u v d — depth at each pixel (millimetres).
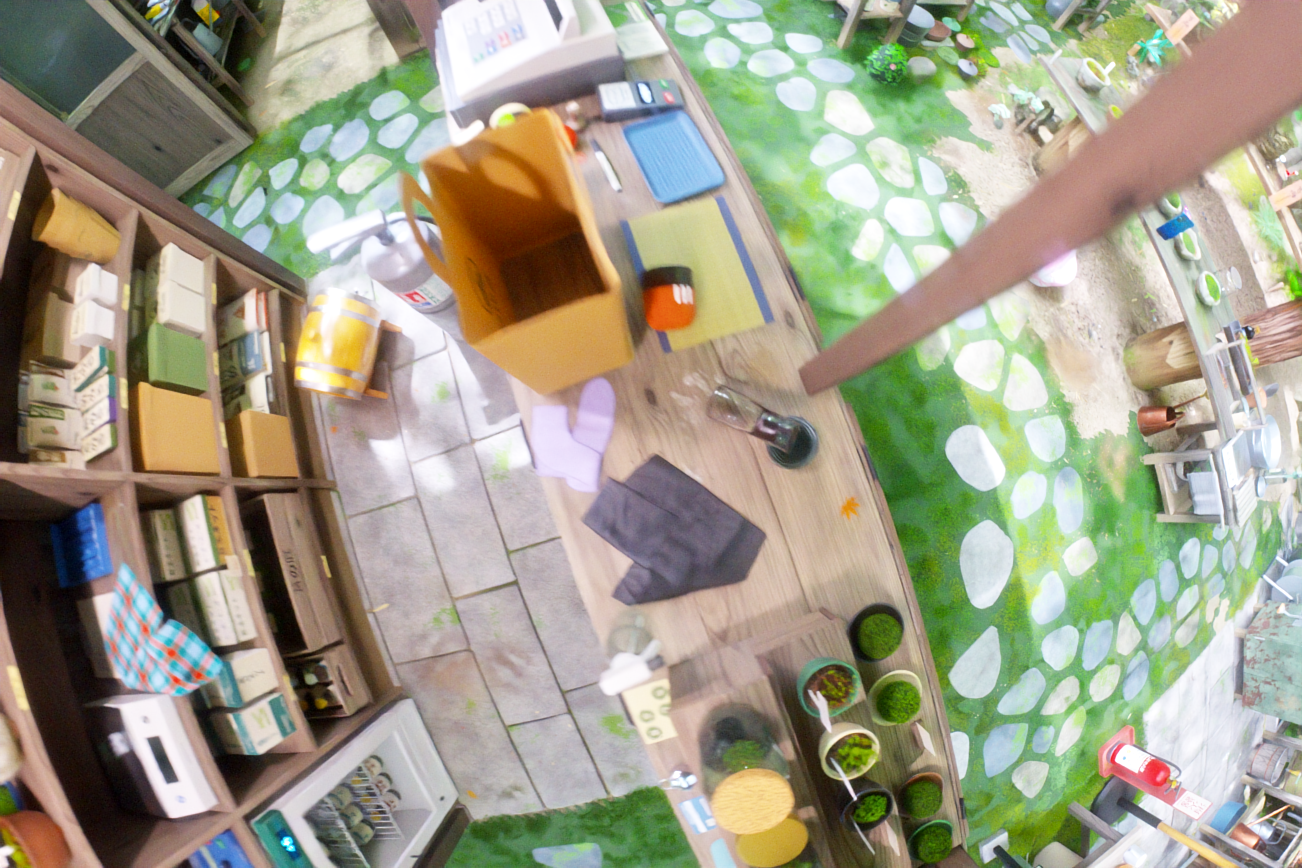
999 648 1468
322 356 1324
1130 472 1580
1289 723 1077
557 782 1396
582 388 791
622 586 733
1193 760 1263
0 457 520
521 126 537
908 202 1779
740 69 1894
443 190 584
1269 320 1445
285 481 1296
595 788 1394
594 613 729
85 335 672
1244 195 1648
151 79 1167
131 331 955
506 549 1561
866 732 555
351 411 1628
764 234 840
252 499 1205
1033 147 1868
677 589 720
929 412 1630
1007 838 1255
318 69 1953
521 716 1443
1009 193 1807
